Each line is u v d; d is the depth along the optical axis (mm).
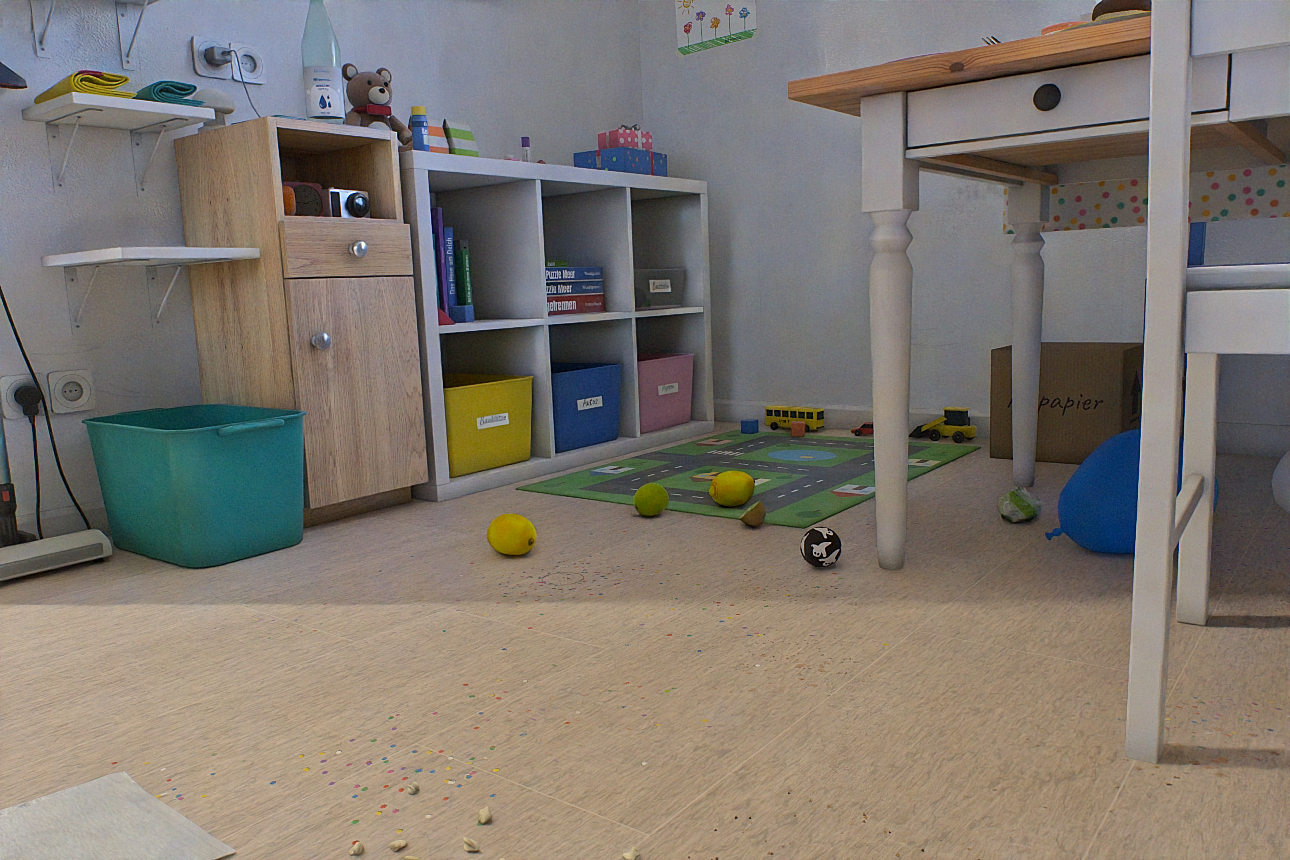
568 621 1358
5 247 1804
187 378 2091
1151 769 897
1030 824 816
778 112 2967
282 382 1903
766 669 1163
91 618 1456
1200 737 953
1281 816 813
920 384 2815
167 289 2046
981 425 2709
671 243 2984
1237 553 1549
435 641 1301
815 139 2906
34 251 1843
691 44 3118
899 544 1530
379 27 2424
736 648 1233
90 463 1945
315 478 1913
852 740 976
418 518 2020
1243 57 1157
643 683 1137
